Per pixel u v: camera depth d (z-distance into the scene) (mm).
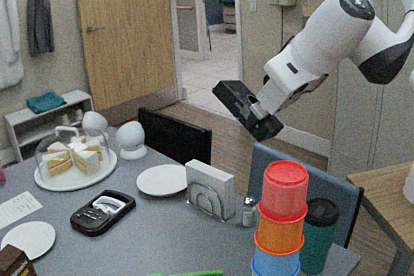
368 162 2012
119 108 3500
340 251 814
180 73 3958
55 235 942
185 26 5662
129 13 3226
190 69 5254
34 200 1103
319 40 503
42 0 2610
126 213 1020
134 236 933
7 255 657
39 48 2771
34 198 1114
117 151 1387
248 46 2927
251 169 1204
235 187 2432
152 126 1497
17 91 2862
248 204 900
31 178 1237
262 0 2626
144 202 1072
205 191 984
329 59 522
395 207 890
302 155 2752
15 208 1063
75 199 1103
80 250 886
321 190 981
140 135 1299
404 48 516
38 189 1166
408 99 1669
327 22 480
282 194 509
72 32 3045
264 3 2624
